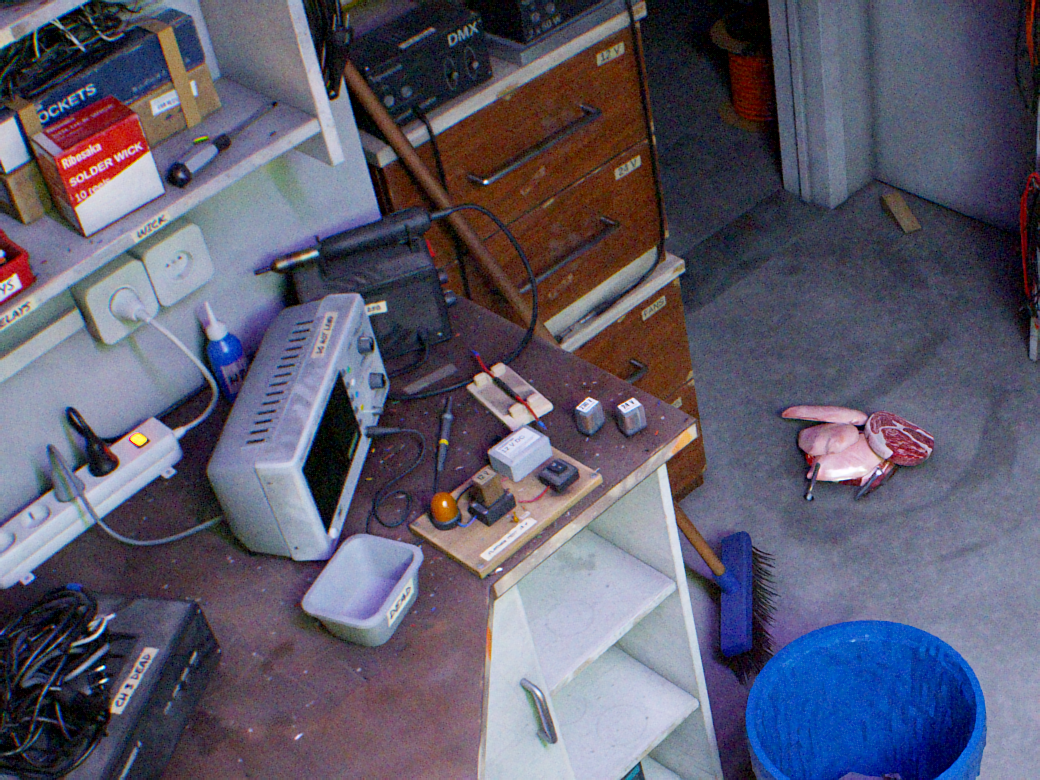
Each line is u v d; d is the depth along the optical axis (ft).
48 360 5.674
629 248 8.335
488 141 7.144
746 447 10.283
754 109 12.873
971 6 10.606
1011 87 10.872
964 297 11.294
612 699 7.524
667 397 9.246
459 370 6.353
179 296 5.906
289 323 5.822
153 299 5.807
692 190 12.322
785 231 11.869
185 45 5.234
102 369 5.910
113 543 5.752
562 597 6.846
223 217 6.059
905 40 11.197
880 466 10.026
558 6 7.094
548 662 6.604
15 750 4.563
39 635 4.996
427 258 6.207
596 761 7.284
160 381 6.182
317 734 5.119
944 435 10.317
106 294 5.612
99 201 4.929
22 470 5.797
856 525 9.789
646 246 8.439
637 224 8.292
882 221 11.957
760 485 10.044
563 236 7.877
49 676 4.688
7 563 5.551
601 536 7.089
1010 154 11.298
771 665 7.288
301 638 5.403
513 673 6.123
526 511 5.733
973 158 11.555
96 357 5.859
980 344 10.934
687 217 12.068
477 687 5.240
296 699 5.220
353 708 5.190
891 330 11.057
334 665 5.317
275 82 5.449
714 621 9.294
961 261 11.588
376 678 5.275
